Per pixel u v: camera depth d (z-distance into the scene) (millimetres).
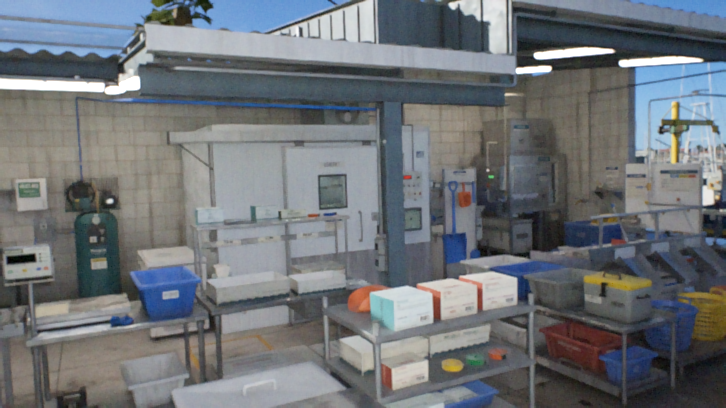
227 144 6025
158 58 4828
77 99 7200
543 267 5344
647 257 5358
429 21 4854
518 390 4370
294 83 3566
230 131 6031
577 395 4235
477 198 10208
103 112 7351
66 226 7213
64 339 3330
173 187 7819
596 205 9512
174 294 3708
